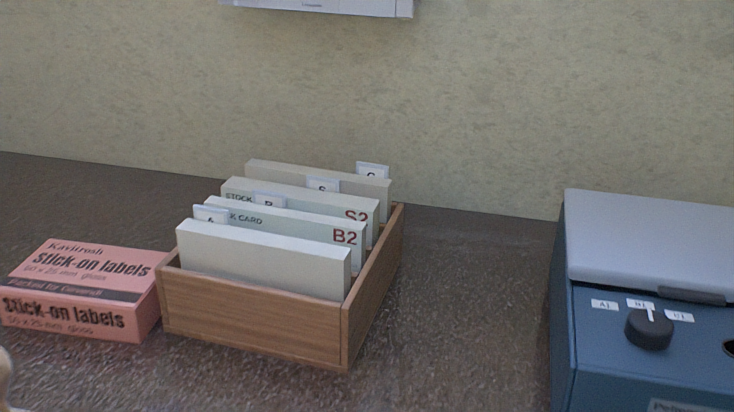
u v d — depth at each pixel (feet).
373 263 1.595
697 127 1.920
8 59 2.354
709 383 1.181
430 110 2.082
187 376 1.516
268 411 1.429
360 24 2.002
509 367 1.559
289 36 2.072
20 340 1.612
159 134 2.359
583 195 1.701
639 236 1.533
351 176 1.808
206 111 2.270
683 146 1.955
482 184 2.163
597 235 1.534
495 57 1.956
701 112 1.897
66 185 2.303
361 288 1.517
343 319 1.454
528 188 2.133
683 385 1.176
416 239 2.038
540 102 1.990
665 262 1.442
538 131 2.034
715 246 1.501
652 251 1.479
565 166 2.069
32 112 2.441
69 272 1.669
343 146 2.213
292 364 1.556
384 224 1.745
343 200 1.691
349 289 1.545
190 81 2.228
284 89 2.163
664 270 1.415
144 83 2.273
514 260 1.948
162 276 1.559
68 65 2.309
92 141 2.442
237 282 1.512
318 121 2.190
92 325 1.601
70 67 2.311
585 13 1.841
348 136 2.191
